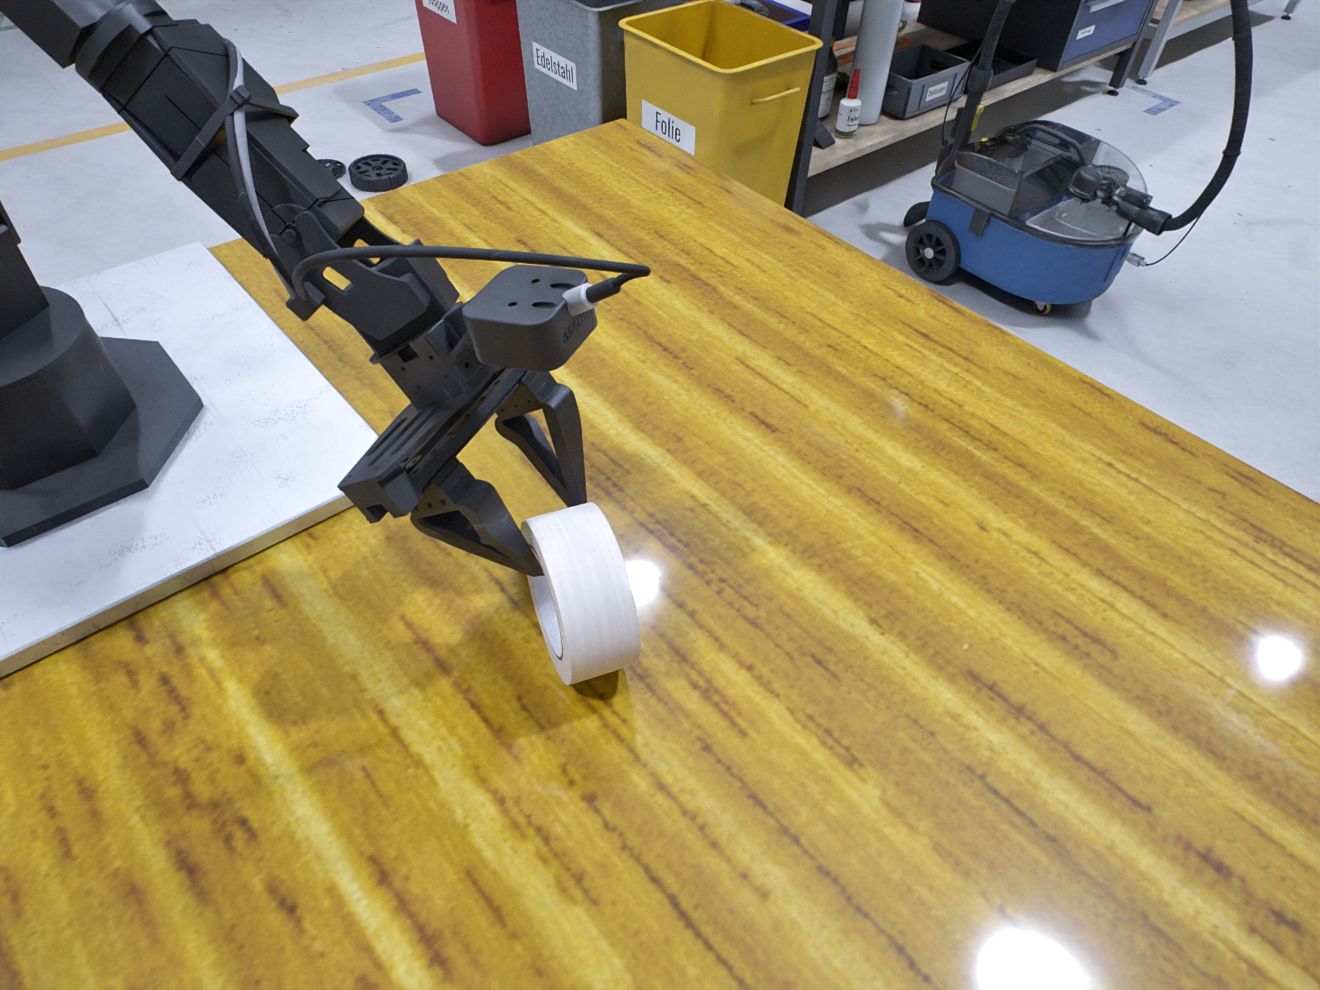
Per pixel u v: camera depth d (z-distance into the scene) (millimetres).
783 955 418
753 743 494
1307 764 499
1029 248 2232
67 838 442
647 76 2157
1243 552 610
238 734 485
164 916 418
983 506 631
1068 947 425
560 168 965
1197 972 420
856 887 441
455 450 447
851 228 2690
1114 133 3259
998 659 540
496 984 404
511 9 2726
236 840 445
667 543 594
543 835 453
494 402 467
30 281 571
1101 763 494
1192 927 434
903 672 531
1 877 428
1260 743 507
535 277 400
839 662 534
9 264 554
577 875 440
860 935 425
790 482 640
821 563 588
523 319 374
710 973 411
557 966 410
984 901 439
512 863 442
